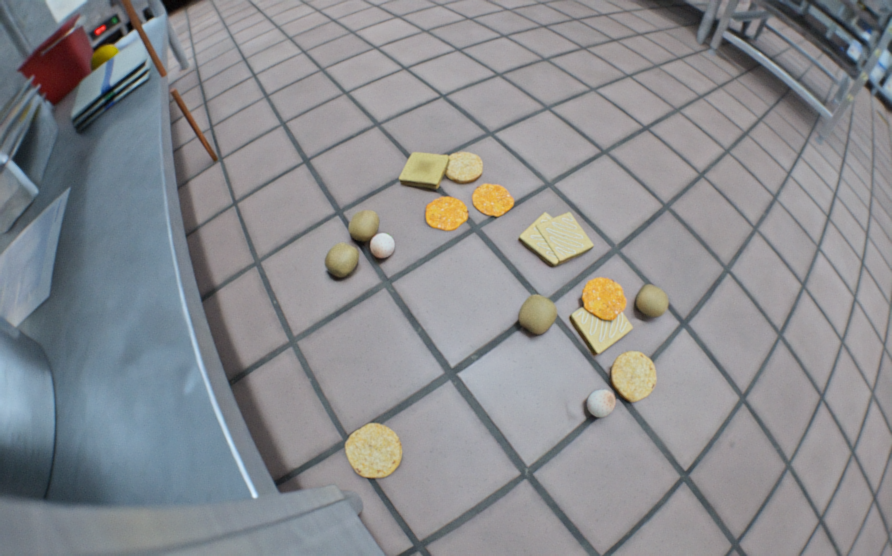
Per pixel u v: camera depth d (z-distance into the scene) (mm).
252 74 842
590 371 448
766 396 405
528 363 458
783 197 595
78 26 473
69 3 819
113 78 417
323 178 620
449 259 534
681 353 451
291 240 560
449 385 448
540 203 579
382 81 763
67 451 179
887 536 198
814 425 366
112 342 232
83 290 258
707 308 481
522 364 457
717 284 502
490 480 389
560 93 730
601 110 703
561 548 342
